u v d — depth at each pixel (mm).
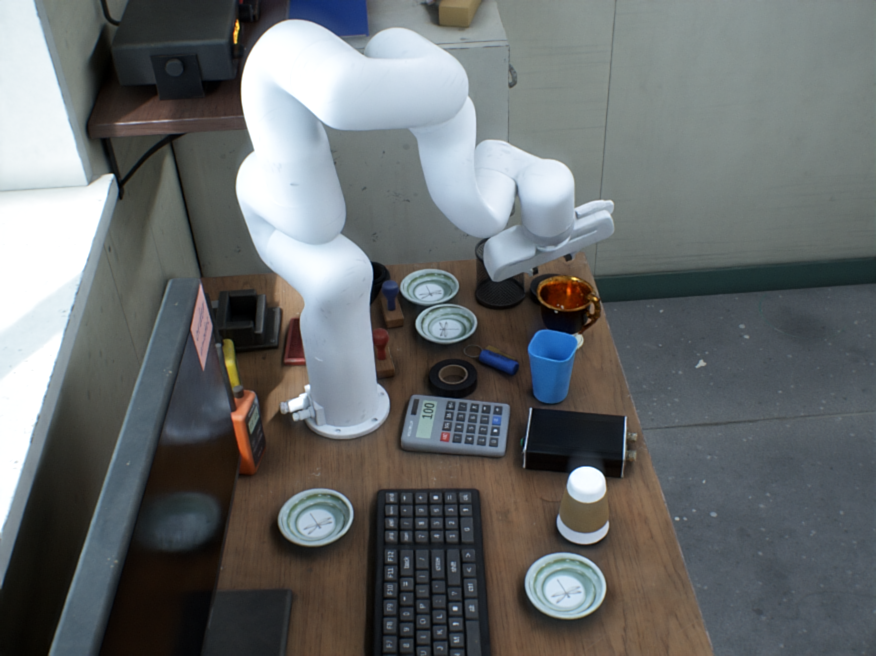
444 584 1283
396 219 2103
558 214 1438
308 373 1481
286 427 1528
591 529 1321
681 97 2525
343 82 1111
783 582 2171
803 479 2389
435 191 1376
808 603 2130
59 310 1182
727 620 2103
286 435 1516
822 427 2516
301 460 1477
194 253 2107
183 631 1040
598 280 2853
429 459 1473
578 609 1263
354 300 1368
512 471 1452
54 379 1105
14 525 963
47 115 1317
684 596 1286
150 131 1410
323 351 1418
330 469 1462
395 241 2137
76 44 1393
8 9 1226
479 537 1347
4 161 1353
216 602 1277
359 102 1129
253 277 1815
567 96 2497
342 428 1510
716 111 2559
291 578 1320
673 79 2492
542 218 1444
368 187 2048
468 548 1333
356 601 1291
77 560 1232
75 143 1346
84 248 1276
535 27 2376
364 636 1252
